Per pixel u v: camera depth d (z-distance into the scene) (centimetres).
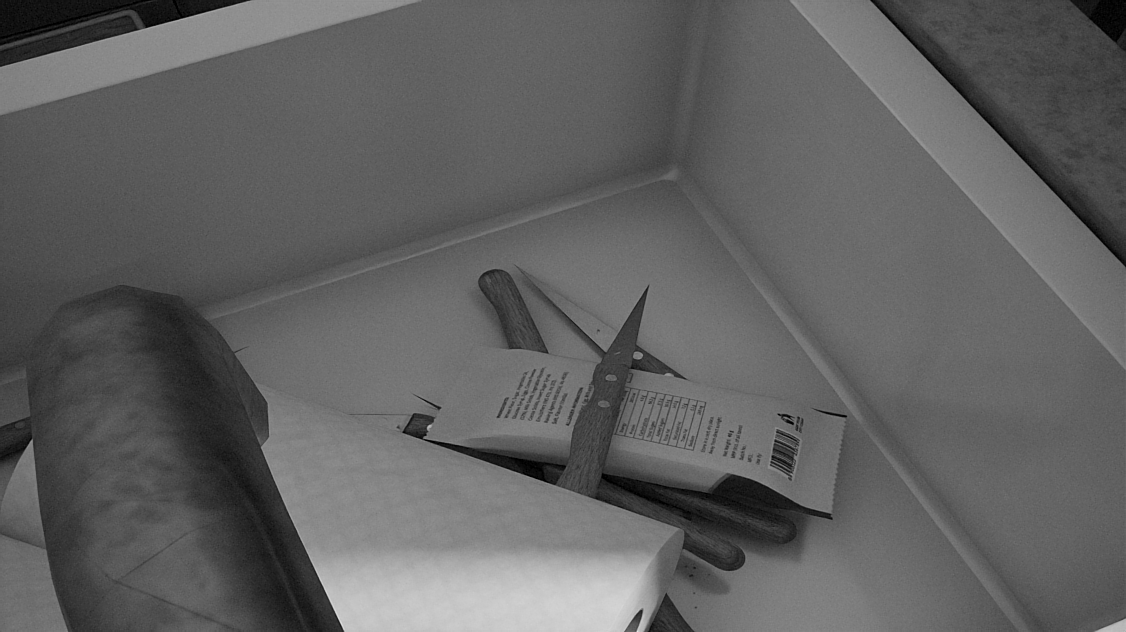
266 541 10.0
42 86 49.1
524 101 60.5
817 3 51.2
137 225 57.8
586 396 58.8
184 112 52.2
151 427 10.6
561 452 57.0
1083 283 44.0
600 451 54.5
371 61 53.7
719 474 56.1
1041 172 46.7
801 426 59.6
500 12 54.0
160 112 51.6
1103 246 44.8
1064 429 47.3
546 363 60.7
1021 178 46.4
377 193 62.8
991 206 45.7
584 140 65.6
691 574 58.7
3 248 55.7
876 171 51.3
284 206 60.8
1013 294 46.3
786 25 52.6
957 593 58.3
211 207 58.7
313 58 52.2
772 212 62.5
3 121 48.8
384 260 68.2
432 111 58.5
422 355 65.2
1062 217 45.5
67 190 53.8
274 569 9.8
